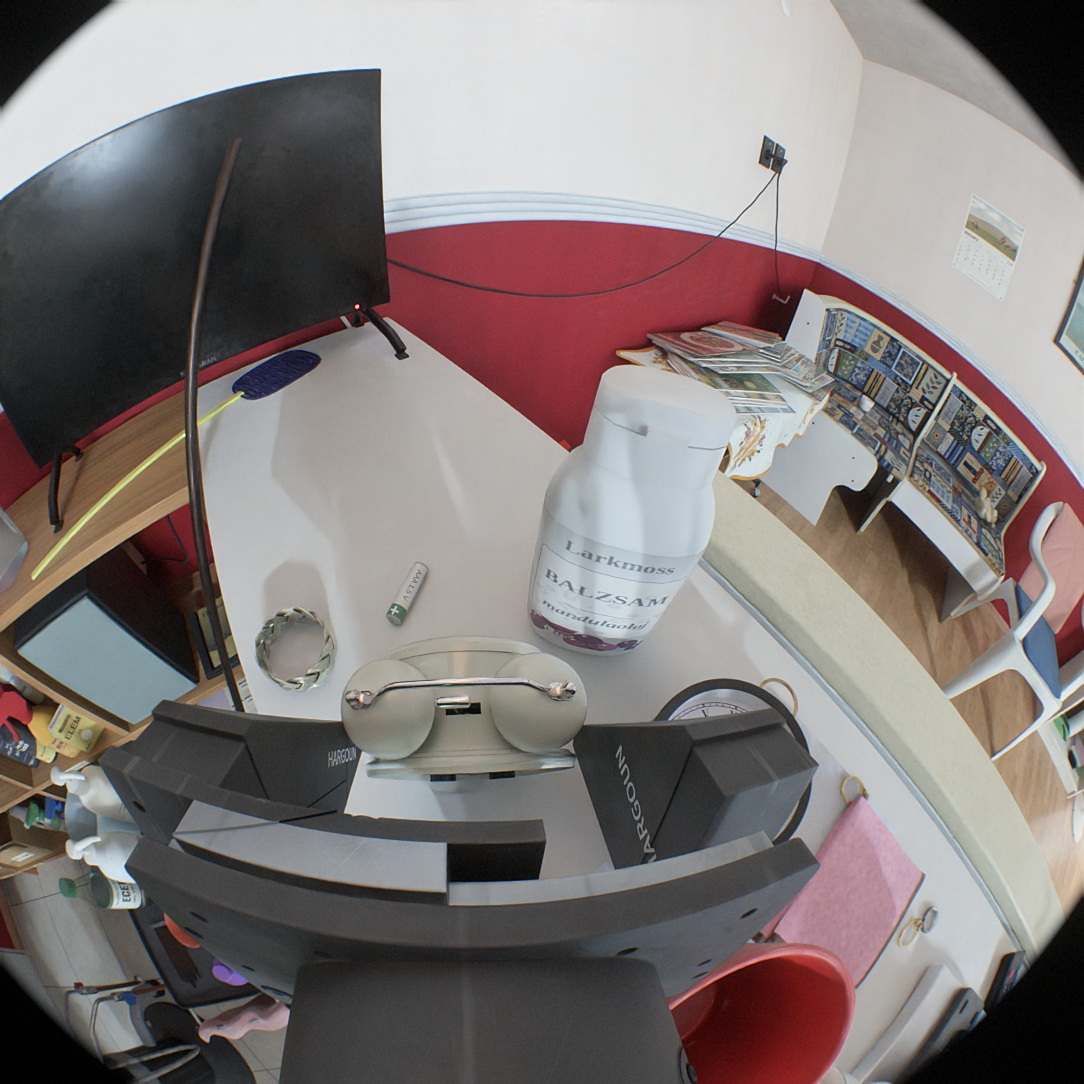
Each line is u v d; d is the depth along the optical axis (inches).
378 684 4.73
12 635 8.79
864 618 9.32
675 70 16.79
